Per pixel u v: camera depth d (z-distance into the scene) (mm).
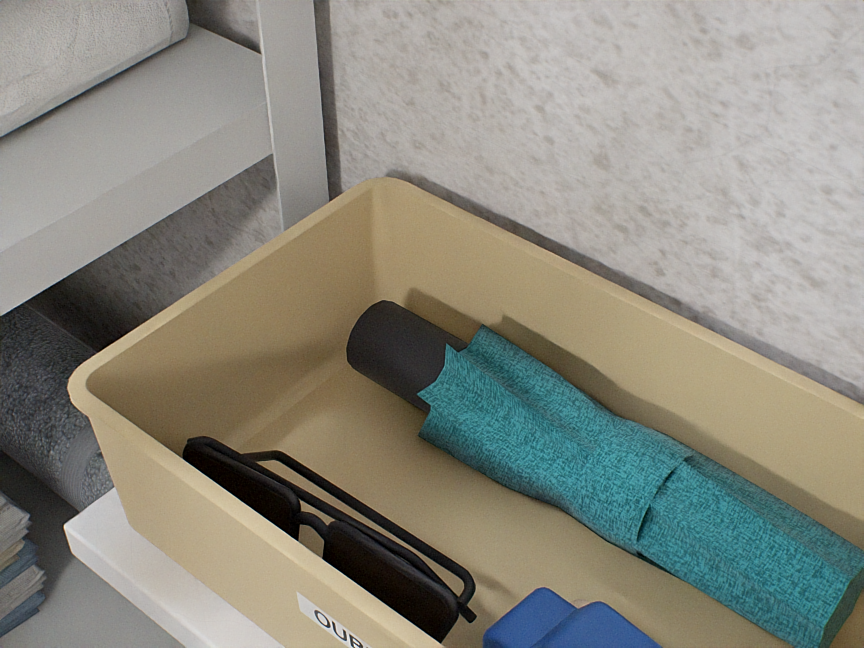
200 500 459
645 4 460
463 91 548
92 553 534
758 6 430
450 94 554
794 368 504
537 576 515
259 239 723
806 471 497
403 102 578
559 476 511
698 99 466
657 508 482
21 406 777
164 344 516
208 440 527
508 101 532
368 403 590
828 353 488
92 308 929
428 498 546
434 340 553
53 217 506
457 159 573
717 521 477
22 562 729
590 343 543
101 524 542
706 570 480
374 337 562
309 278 572
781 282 485
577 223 543
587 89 500
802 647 463
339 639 443
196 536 484
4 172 530
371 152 613
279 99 571
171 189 547
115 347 500
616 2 468
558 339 556
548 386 528
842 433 476
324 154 613
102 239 528
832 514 498
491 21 515
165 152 540
